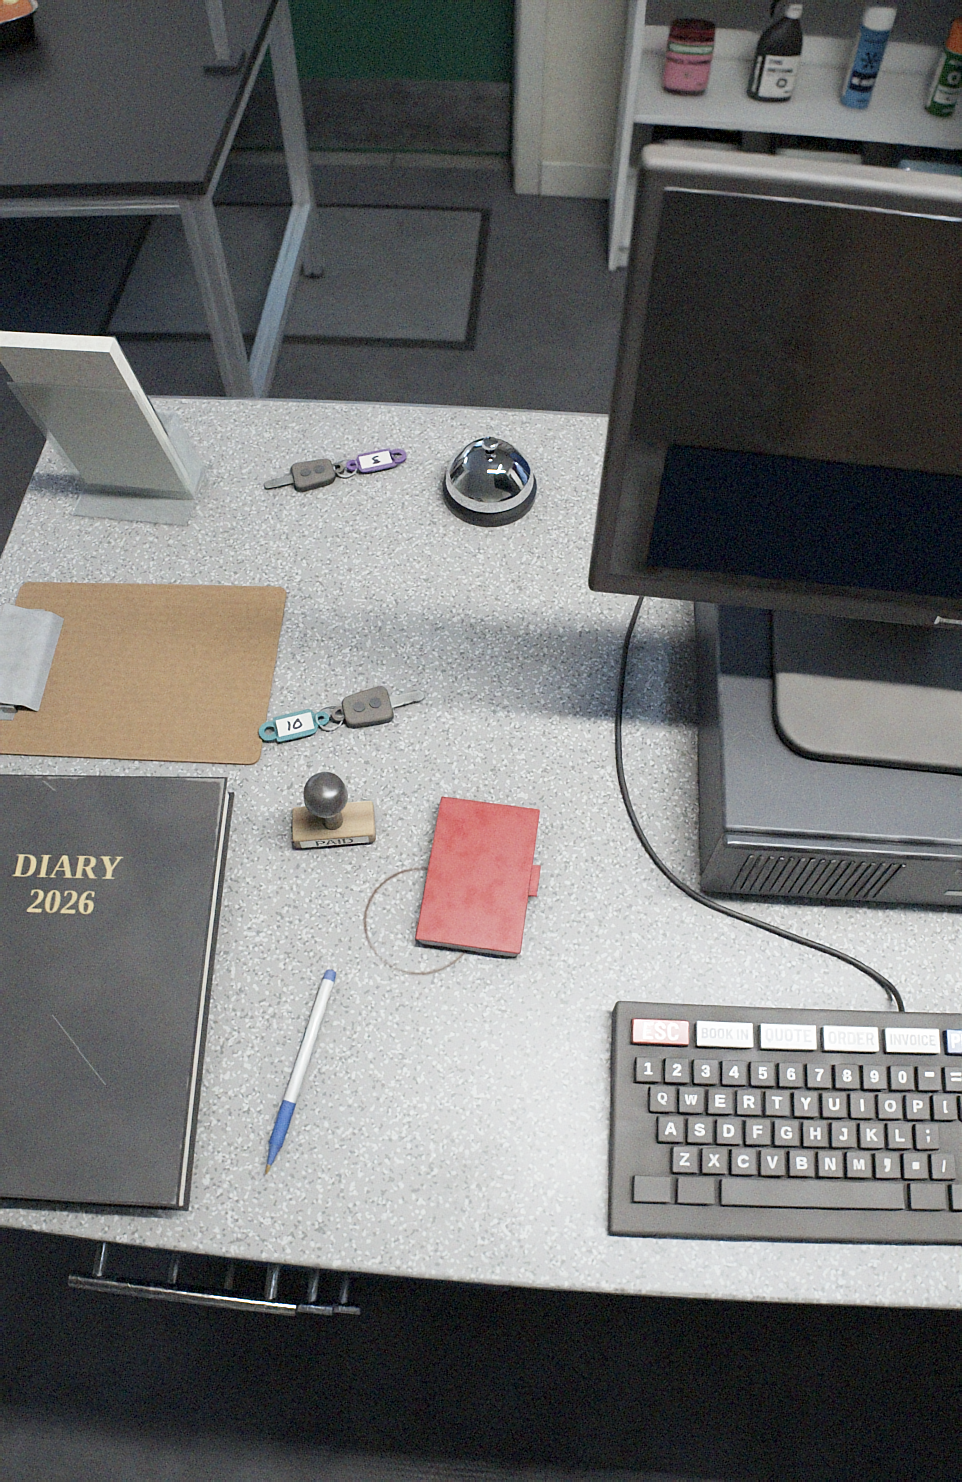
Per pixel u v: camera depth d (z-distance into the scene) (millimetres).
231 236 2640
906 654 768
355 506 970
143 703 868
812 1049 705
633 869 799
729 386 553
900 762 728
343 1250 672
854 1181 674
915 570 643
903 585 655
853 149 2317
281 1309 731
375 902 788
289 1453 1391
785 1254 667
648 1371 1440
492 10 2451
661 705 867
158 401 1040
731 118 2201
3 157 1603
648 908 784
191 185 1560
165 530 960
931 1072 696
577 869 799
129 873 770
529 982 758
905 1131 681
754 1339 1457
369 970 763
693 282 506
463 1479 1375
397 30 2511
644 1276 662
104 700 870
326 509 968
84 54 1756
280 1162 699
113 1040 711
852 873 734
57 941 745
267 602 915
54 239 2668
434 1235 676
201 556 944
